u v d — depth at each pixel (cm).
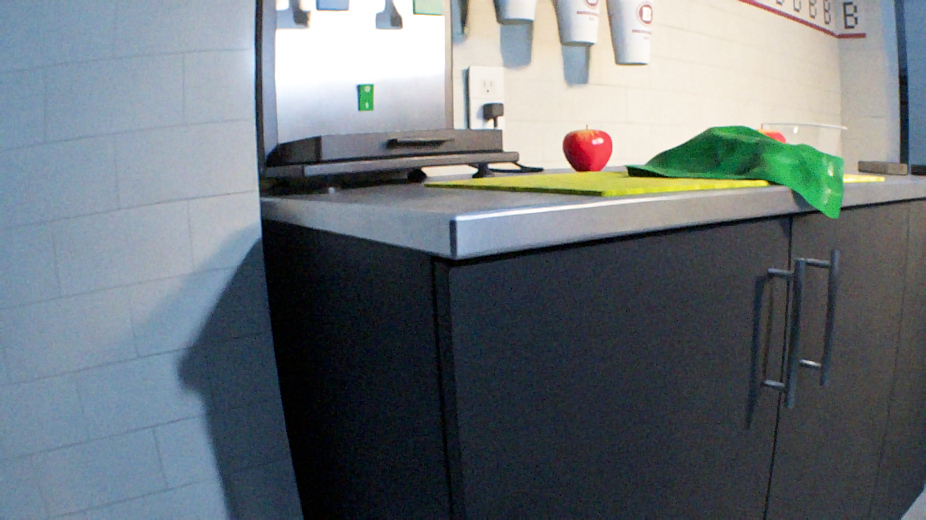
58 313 51.5
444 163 77.6
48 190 49.0
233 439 66.1
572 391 52.4
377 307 52.3
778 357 74.1
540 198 49.9
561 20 102.9
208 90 58.3
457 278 43.7
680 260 58.7
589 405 54.0
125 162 54.0
